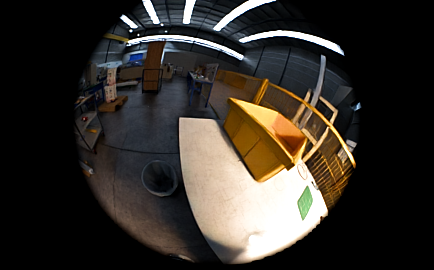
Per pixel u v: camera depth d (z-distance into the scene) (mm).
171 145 1091
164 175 678
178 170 833
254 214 124
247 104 461
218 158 296
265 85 852
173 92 2879
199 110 2243
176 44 9969
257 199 175
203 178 215
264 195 188
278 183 235
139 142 870
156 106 1763
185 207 488
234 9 2501
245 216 121
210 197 168
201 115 2055
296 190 184
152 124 1261
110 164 306
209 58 14169
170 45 9603
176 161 922
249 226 84
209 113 2269
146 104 1684
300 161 393
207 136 379
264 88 870
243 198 179
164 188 571
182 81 5178
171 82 4256
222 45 12798
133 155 672
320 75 331
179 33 8367
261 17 2598
